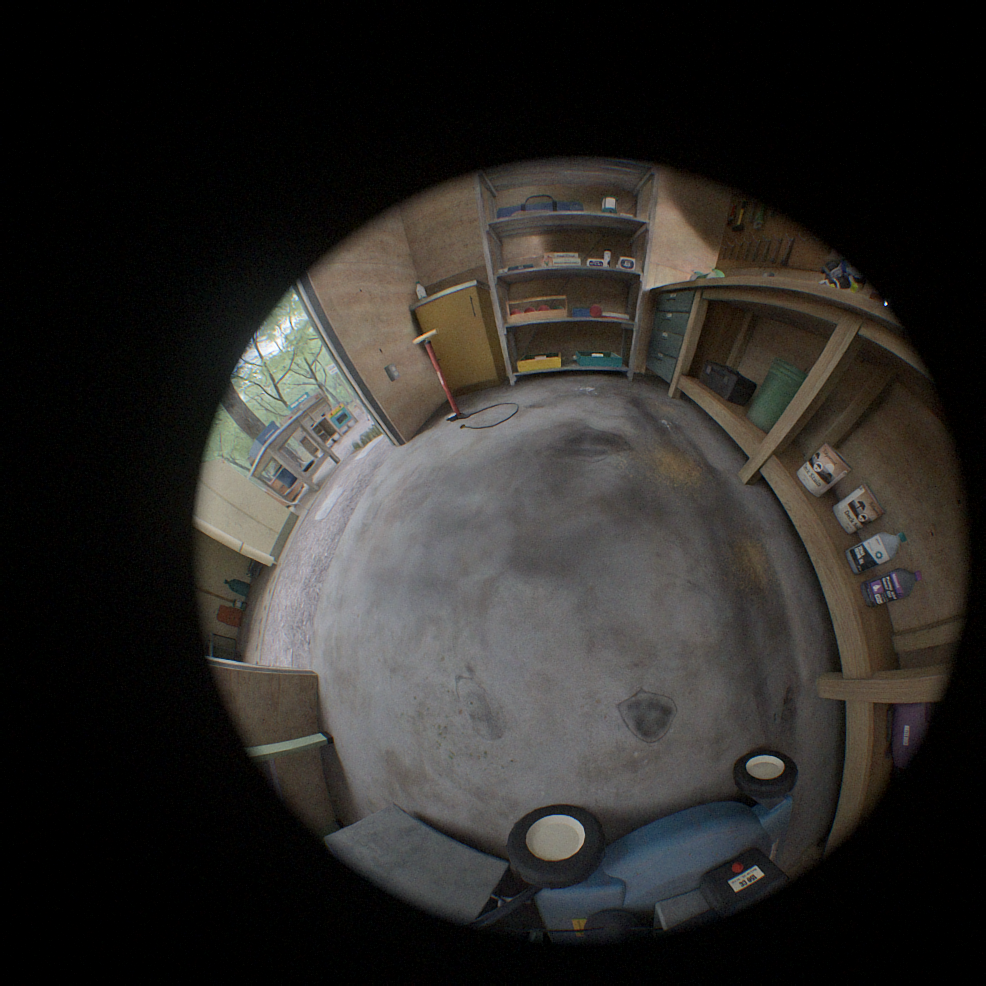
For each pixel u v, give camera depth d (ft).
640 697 1.242
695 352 2.792
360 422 5.888
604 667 1.366
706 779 0.805
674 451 2.633
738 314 1.640
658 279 2.095
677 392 3.710
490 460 2.501
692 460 2.554
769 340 1.599
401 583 1.632
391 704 1.033
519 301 2.415
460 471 2.425
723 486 2.321
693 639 1.439
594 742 1.074
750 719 1.020
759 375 2.304
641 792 0.823
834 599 1.040
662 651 1.409
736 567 1.744
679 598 1.614
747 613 1.508
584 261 1.783
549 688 1.284
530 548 1.836
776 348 1.569
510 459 2.486
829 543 1.127
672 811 0.682
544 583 1.685
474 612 1.545
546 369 3.983
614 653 1.417
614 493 2.164
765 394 1.689
